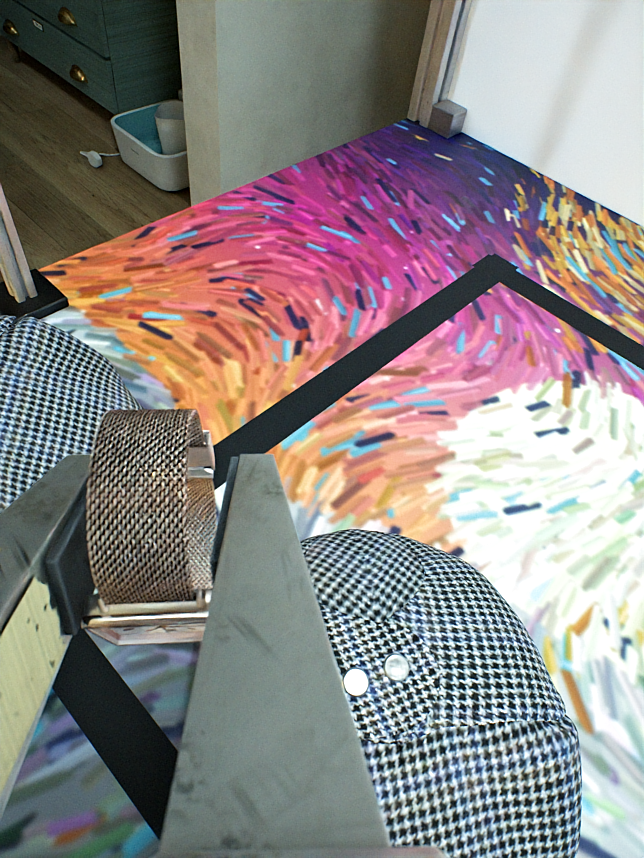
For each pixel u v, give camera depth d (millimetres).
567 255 760
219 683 74
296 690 73
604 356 650
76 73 2145
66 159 2161
